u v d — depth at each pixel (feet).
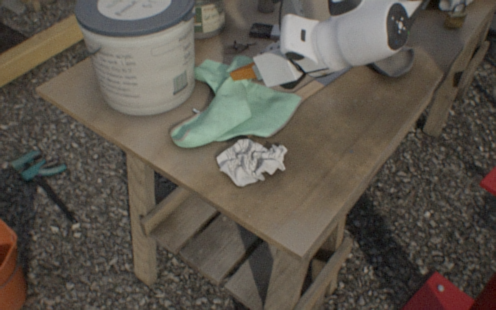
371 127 3.026
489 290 3.452
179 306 4.939
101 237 5.554
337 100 3.223
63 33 8.047
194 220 4.573
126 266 5.275
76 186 6.155
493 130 6.931
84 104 3.198
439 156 6.519
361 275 5.222
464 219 5.725
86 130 6.939
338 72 3.421
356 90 3.303
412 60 3.414
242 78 3.093
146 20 2.715
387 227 5.660
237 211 2.544
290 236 2.428
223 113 2.946
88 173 6.311
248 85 3.330
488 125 7.007
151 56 2.777
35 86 7.706
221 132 2.896
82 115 3.115
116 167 6.395
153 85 2.935
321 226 2.472
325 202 2.587
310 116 3.103
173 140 2.874
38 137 6.801
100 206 5.918
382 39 2.272
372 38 2.288
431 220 5.743
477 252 5.418
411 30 3.893
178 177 2.720
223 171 2.709
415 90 3.305
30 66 7.759
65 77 3.423
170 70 2.925
